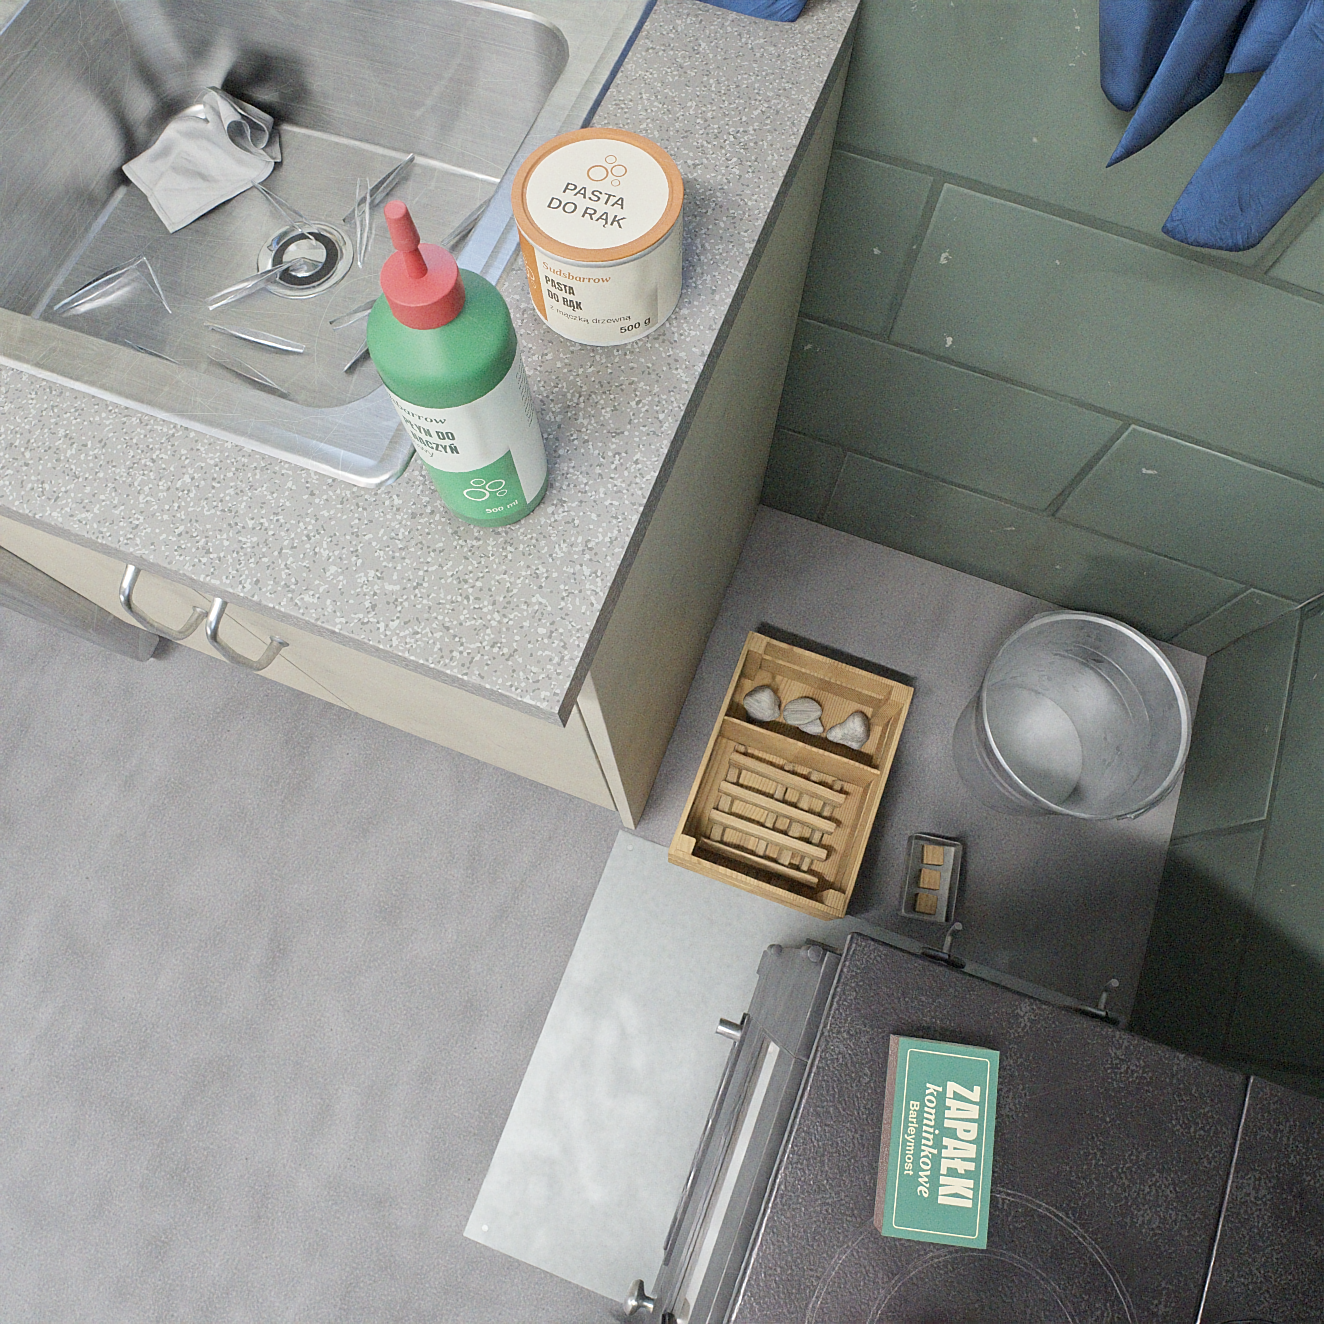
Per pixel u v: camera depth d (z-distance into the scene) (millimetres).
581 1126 1261
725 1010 1306
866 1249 536
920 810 1392
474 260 605
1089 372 982
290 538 548
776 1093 627
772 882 1331
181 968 1327
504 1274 1206
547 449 564
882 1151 546
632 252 511
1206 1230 535
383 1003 1313
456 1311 1192
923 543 1464
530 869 1369
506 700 536
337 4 723
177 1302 1193
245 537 548
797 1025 643
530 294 596
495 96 756
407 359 402
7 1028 1300
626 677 731
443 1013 1308
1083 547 1303
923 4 683
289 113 854
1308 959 966
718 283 601
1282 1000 984
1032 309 930
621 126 643
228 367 775
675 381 578
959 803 1394
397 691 948
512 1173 1243
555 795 1402
